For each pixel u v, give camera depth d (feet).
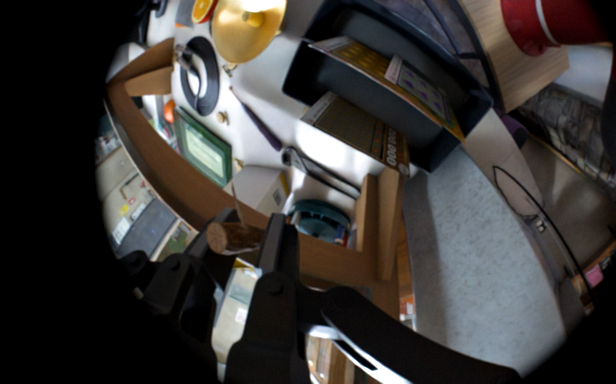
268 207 0.836
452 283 0.388
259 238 0.169
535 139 2.831
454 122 0.600
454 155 0.741
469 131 0.609
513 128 2.755
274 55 0.615
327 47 0.388
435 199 0.721
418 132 0.827
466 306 0.284
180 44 0.384
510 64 0.751
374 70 0.441
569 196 1.469
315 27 0.439
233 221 0.169
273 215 0.198
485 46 0.728
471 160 0.620
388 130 0.774
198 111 0.729
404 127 0.816
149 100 0.500
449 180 0.696
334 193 1.137
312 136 0.879
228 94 0.714
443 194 0.689
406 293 0.520
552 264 0.756
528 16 0.392
